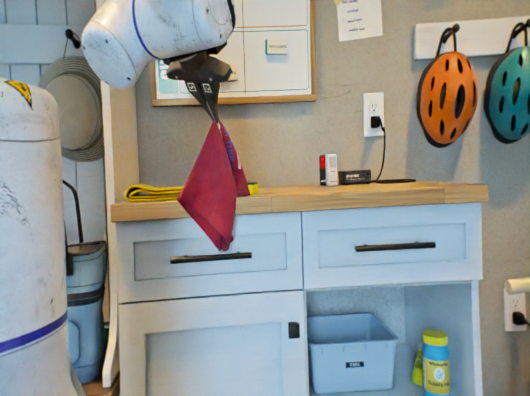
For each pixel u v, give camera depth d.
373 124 1.550
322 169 1.493
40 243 0.421
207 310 1.096
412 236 1.140
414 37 1.577
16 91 0.404
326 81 1.567
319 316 1.477
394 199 1.102
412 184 1.293
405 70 1.588
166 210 1.058
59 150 0.461
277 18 1.529
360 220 1.120
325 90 1.567
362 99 1.579
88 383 1.146
